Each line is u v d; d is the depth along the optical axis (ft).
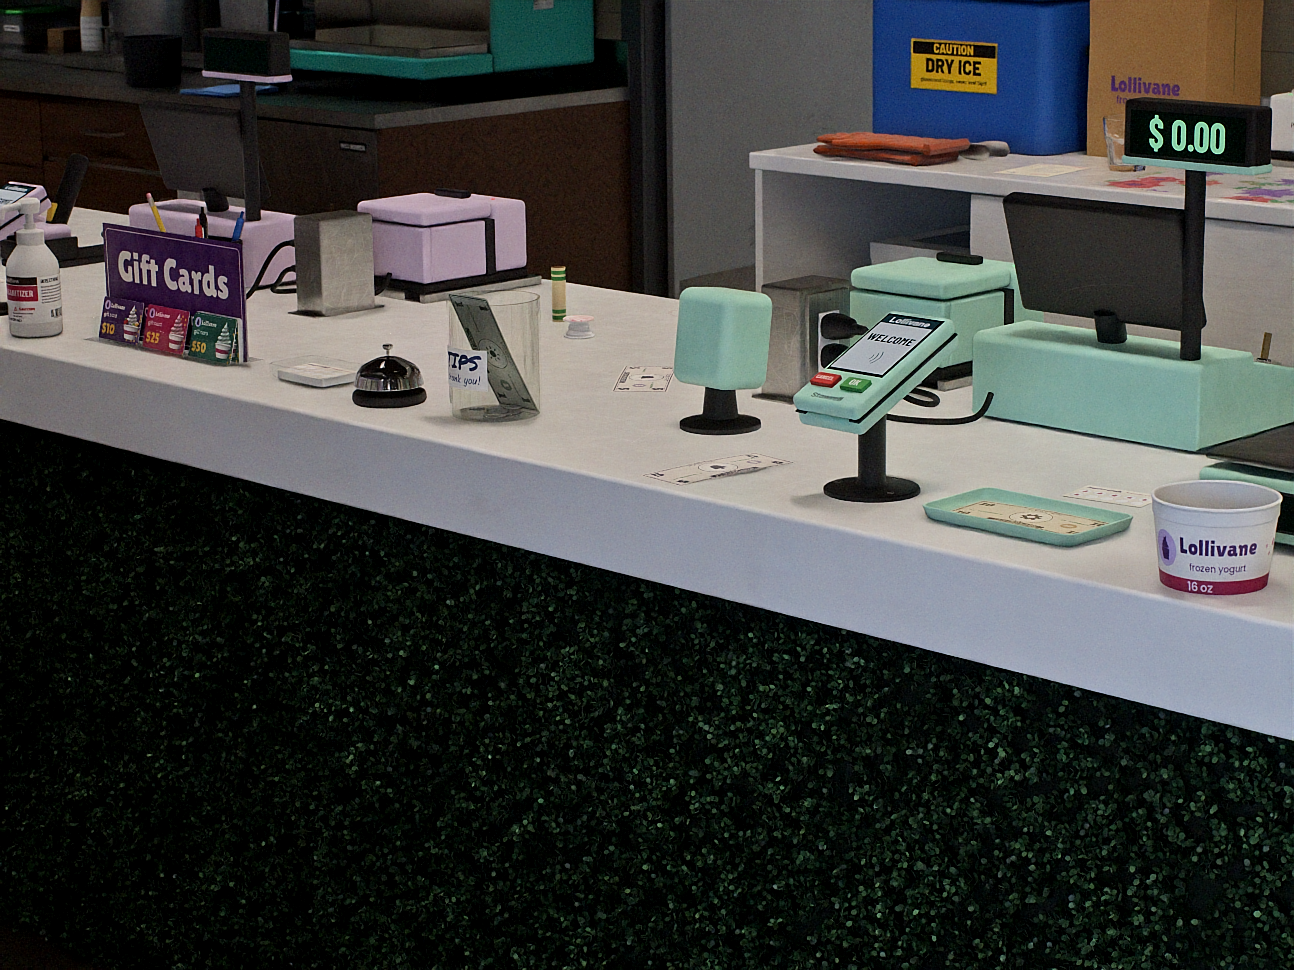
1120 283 10.080
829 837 9.576
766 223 17.504
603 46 21.517
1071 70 17.018
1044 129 16.974
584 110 21.129
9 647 13.067
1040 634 8.490
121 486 12.128
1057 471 9.676
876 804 9.322
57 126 22.563
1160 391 9.926
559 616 10.288
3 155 23.171
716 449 10.071
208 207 13.783
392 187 19.957
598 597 10.173
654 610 10.042
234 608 11.778
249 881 12.066
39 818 12.989
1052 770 8.830
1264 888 8.339
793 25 22.416
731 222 22.141
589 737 10.338
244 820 12.015
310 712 11.449
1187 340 9.870
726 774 9.805
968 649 8.696
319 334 12.335
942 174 16.380
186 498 11.909
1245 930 8.492
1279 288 14.986
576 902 10.469
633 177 21.552
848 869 9.534
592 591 10.192
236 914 12.100
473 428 10.460
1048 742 8.896
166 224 13.842
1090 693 8.705
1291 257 14.902
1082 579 8.360
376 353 11.895
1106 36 16.773
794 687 9.504
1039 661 8.510
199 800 12.224
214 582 11.735
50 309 12.333
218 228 13.555
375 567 11.027
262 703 11.743
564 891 10.535
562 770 10.479
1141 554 8.615
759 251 17.536
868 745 9.347
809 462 9.856
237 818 11.925
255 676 11.689
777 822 9.714
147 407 11.513
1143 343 10.201
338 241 12.728
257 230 13.393
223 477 11.701
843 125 23.113
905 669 9.158
